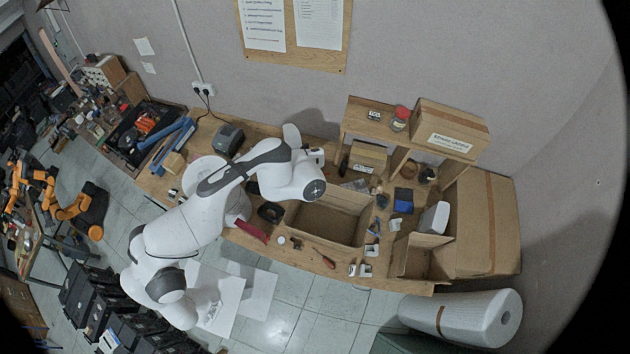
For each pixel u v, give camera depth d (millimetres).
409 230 893
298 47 876
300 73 998
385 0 597
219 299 744
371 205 812
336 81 958
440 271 644
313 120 1229
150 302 342
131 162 1196
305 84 1041
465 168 792
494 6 412
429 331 713
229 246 1639
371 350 940
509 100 614
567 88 379
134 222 1735
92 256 1308
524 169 772
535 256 459
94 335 581
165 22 997
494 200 798
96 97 1920
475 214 773
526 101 563
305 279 1442
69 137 2480
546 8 276
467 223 753
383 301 1250
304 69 971
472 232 718
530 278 418
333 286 1387
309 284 1412
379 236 886
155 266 320
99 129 1540
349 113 950
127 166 1181
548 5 263
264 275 1463
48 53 2460
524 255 540
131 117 1538
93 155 2348
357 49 793
